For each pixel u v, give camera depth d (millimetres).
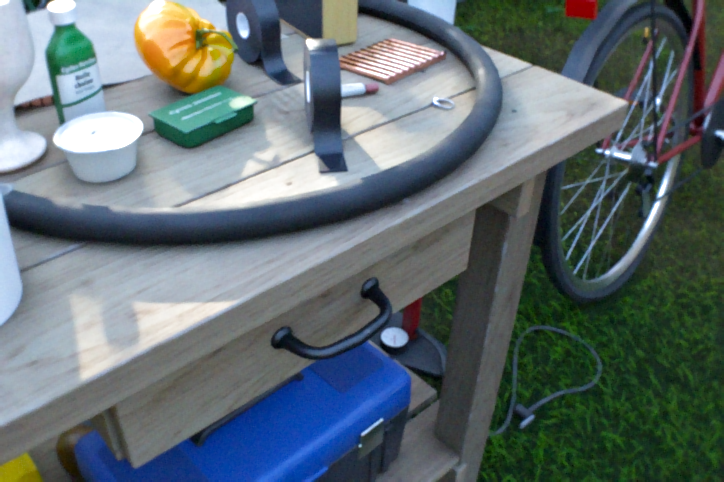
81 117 622
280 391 876
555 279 1419
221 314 444
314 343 587
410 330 1478
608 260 1766
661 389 1405
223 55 688
